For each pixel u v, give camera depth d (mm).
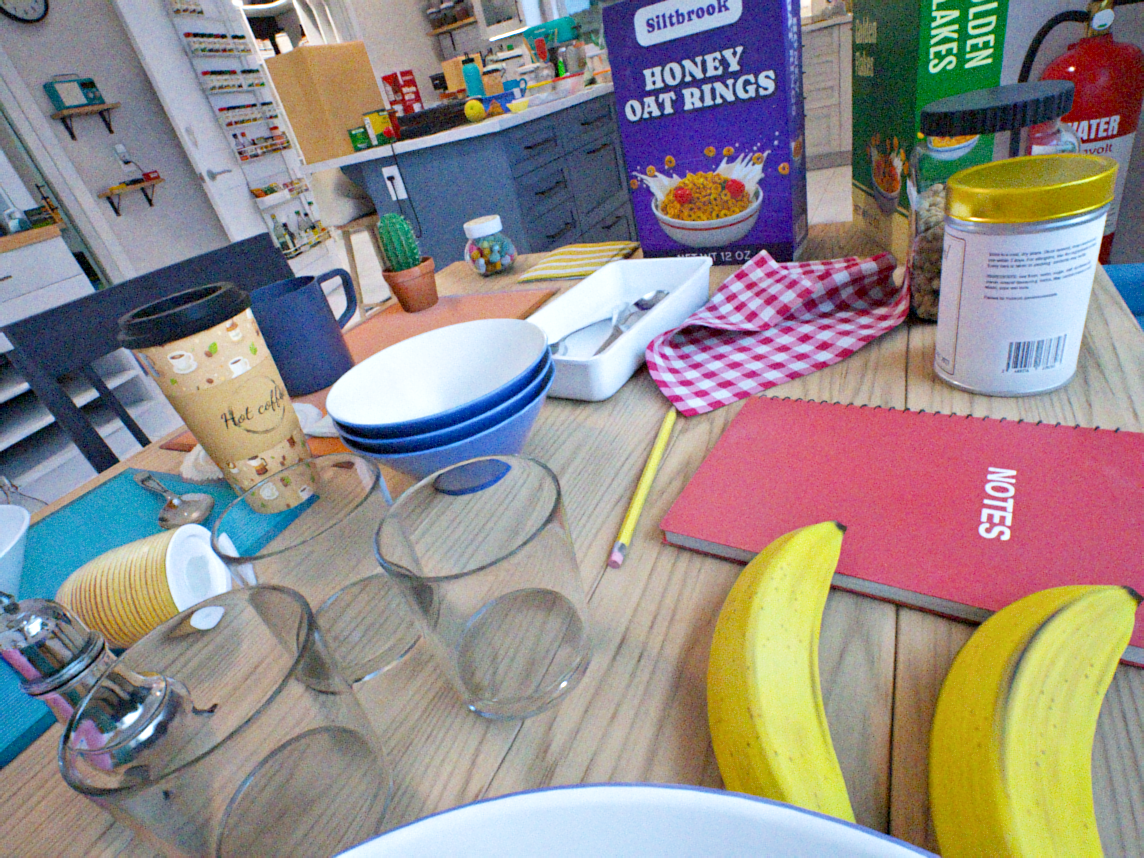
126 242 3463
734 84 617
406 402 461
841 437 368
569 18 3337
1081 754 182
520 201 2088
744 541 311
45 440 2650
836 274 532
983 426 347
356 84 2326
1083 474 299
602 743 248
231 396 406
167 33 3329
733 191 674
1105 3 922
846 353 472
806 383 454
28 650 236
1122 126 954
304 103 2228
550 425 486
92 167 3306
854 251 670
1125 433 317
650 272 664
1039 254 339
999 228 342
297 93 2215
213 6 3722
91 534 495
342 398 420
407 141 2090
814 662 228
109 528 497
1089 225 331
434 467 380
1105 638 207
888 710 234
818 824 122
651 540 345
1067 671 198
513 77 3420
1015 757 178
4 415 2558
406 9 5272
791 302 534
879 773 216
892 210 614
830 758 199
